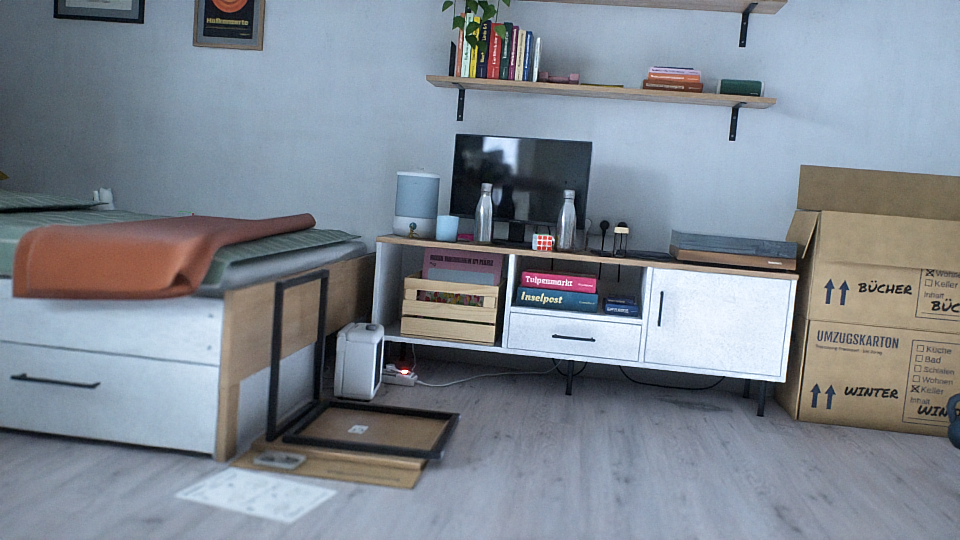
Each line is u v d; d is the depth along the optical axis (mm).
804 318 2973
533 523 1867
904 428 2930
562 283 3071
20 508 1726
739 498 2136
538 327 3035
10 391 2142
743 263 2923
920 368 2907
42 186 3678
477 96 3405
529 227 3421
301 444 2197
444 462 2227
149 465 2028
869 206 3221
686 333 2969
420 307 3095
